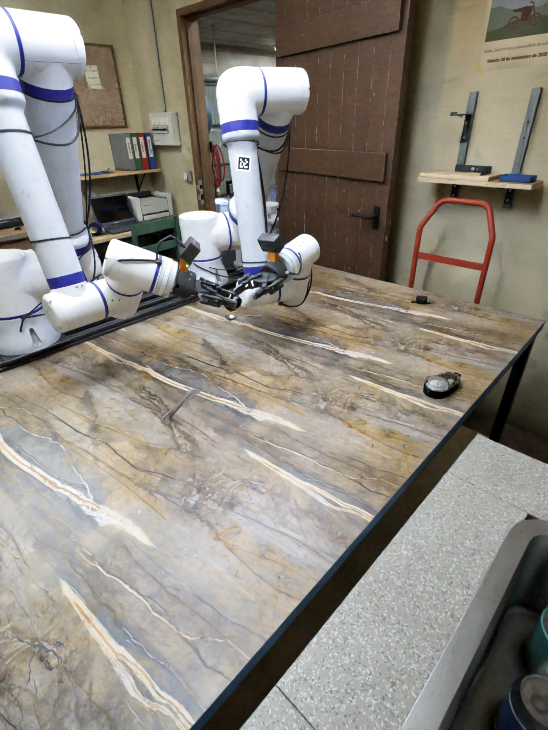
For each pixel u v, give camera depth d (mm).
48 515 785
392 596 537
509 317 1487
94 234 2957
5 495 831
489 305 2023
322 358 1270
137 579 670
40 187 921
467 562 575
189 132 3050
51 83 937
